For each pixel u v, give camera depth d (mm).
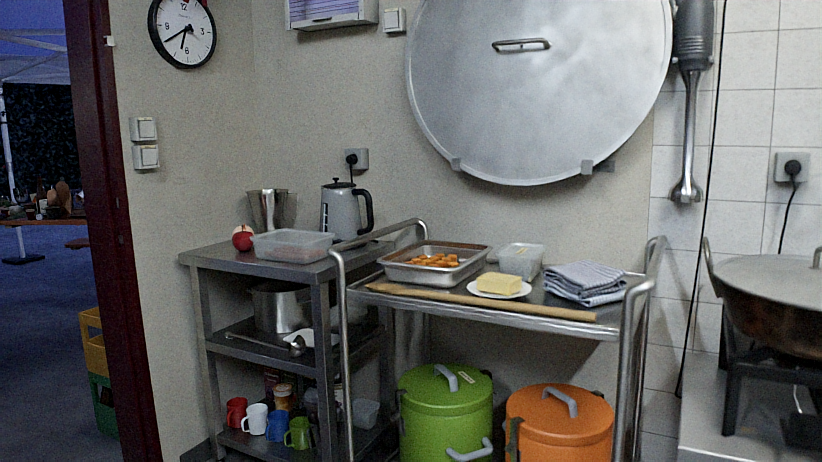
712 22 1328
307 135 2088
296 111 2093
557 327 1199
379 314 1991
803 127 1335
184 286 1926
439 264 1643
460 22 1652
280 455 1857
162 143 1804
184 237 1912
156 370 1839
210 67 1959
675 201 1429
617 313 1262
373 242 1955
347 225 1839
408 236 1952
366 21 1808
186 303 1938
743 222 1440
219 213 2049
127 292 1741
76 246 3878
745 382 1348
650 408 1647
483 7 1610
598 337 1158
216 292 2061
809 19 1287
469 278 1581
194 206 1942
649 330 1609
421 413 1537
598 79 1467
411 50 1757
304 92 2059
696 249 1509
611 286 1342
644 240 1572
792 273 1149
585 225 1647
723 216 1461
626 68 1439
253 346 1864
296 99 2083
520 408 1483
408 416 1570
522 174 1592
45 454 2076
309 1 1970
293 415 2122
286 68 2080
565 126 1516
